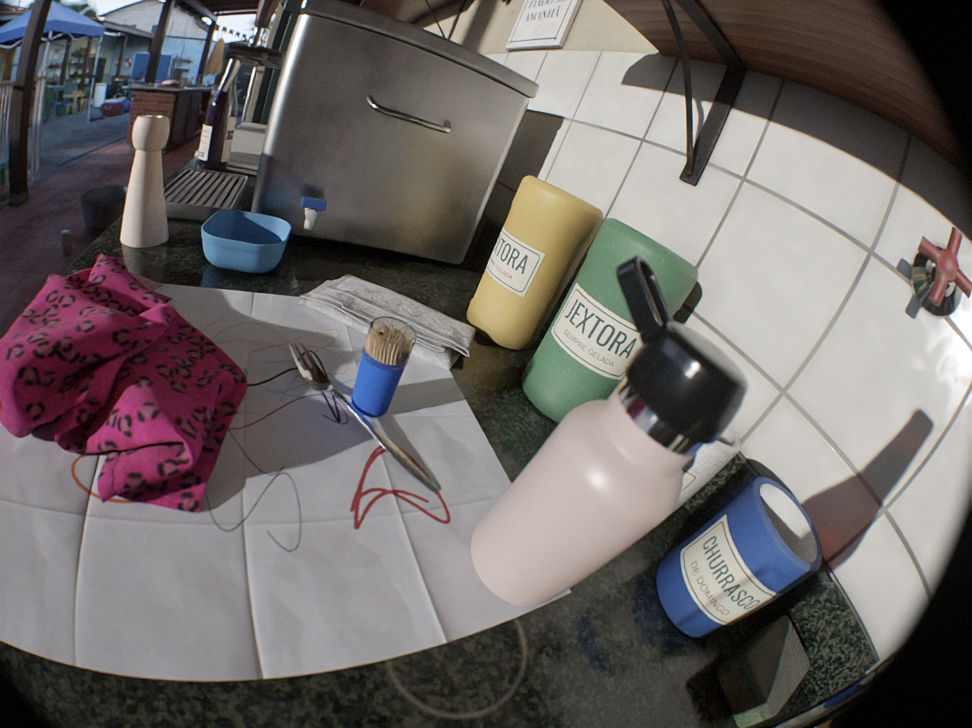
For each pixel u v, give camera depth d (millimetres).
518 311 411
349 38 333
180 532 146
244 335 290
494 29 710
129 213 313
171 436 158
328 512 194
